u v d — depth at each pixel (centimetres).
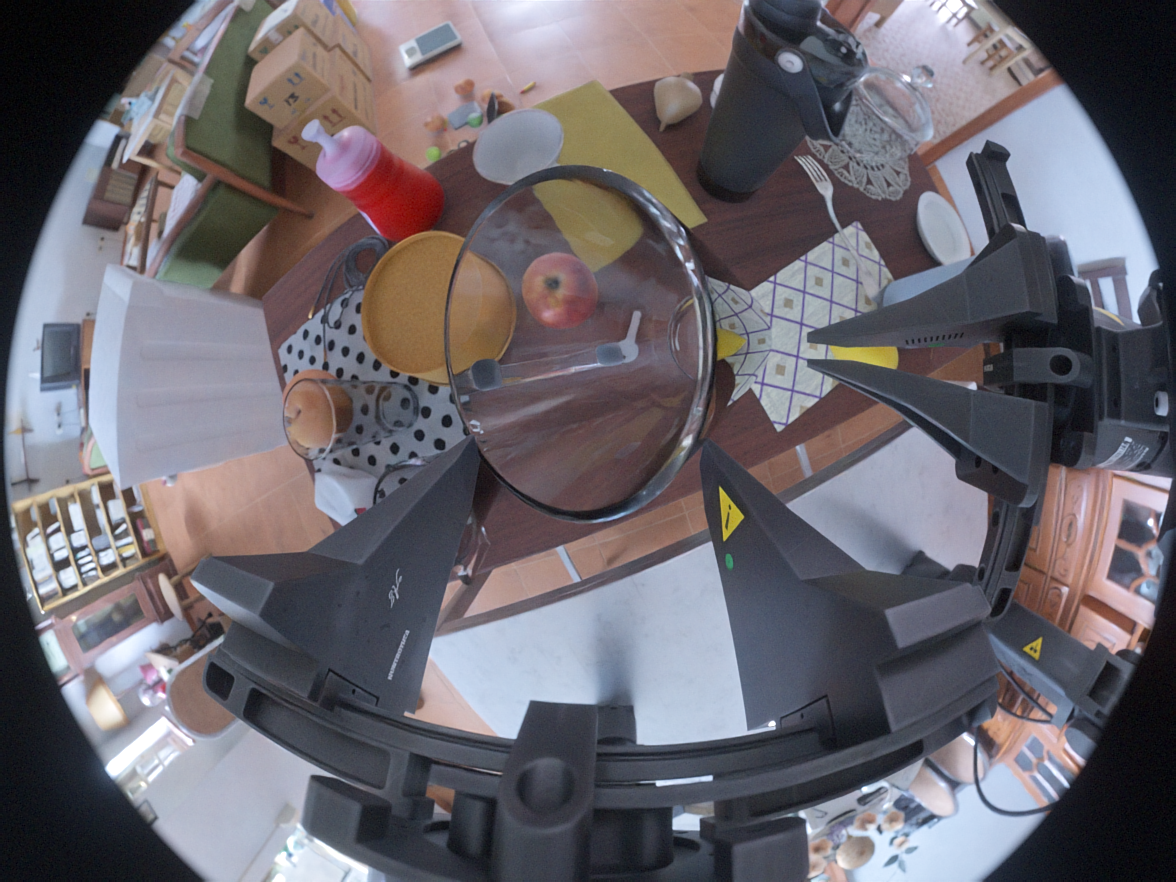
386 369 36.0
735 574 8.3
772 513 7.3
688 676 39.8
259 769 70.5
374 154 19.9
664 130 30.8
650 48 96.9
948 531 35.4
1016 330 5.7
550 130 27.5
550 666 40.4
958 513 35.0
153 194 71.0
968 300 6.3
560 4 92.4
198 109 33.5
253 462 132.3
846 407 34.1
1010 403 5.2
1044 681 8.5
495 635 40.1
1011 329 5.8
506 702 41.9
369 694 5.4
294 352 36.3
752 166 23.6
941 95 80.7
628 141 31.0
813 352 33.4
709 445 10.1
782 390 34.1
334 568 5.2
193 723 51.7
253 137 68.6
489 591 132.2
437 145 108.6
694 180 31.7
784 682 5.6
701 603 38.1
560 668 40.4
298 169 110.3
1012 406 5.2
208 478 137.0
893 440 34.5
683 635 38.8
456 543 9.7
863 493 35.4
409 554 7.4
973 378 108.9
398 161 23.3
